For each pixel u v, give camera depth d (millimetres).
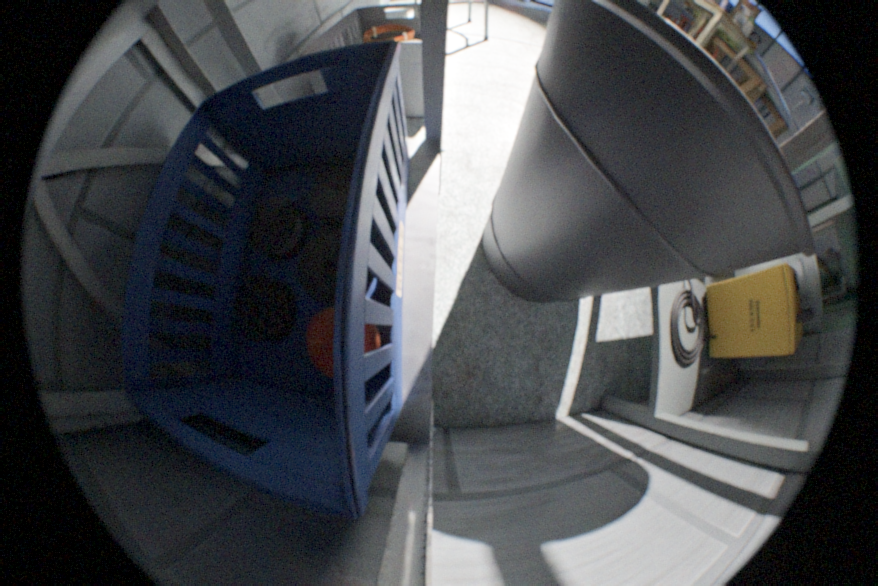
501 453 262
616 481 143
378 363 158
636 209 100
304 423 169
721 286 220
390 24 471
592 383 385
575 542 82
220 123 192
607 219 126
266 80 161
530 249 247
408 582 54
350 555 80
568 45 76
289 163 320
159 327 132
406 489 158
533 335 407
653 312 273
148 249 120
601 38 54
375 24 466
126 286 90
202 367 246
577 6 52
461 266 433
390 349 206
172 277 200
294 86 413
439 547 100
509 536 108
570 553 72
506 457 250
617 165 94
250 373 259
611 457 192
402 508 130
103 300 73
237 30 132
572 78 88
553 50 91
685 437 151
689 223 75
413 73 385
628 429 250
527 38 700
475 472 219
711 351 225
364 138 118
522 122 179
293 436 140
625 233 121
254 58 197
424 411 266
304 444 132
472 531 119
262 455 100
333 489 88
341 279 99
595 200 125
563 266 215
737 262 64
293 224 269
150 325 119
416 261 309
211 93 175
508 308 418
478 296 421
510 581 60
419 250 312
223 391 186
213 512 62
